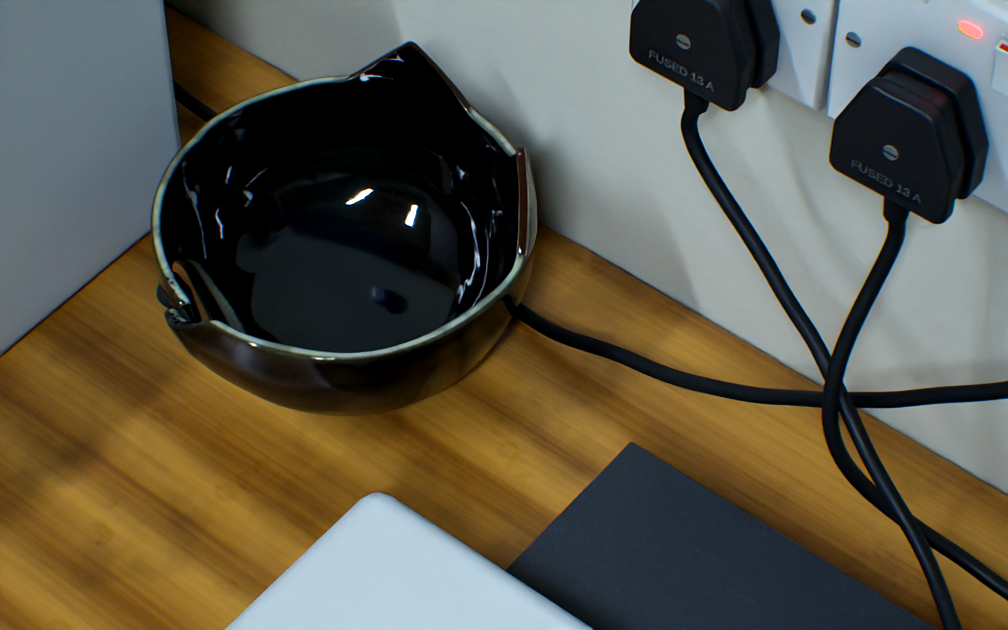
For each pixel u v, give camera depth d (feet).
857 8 2.847
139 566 3.274
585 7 3.345
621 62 3.366
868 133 2.827
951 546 3.193
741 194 3.368
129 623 3.215
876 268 2.995
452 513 3.333
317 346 3.469
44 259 3.464
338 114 3.550
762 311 3.493
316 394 3.241
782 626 3.061
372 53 3.736
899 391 3.106
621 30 3.325
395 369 3.212
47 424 3.431
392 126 3.555
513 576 3.112
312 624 2.932
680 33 2.936
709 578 3.109
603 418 3.440
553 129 3.556
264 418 3.439
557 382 3.482
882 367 3.392
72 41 3.276
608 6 3.312
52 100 3.303
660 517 3.171
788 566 3.121
